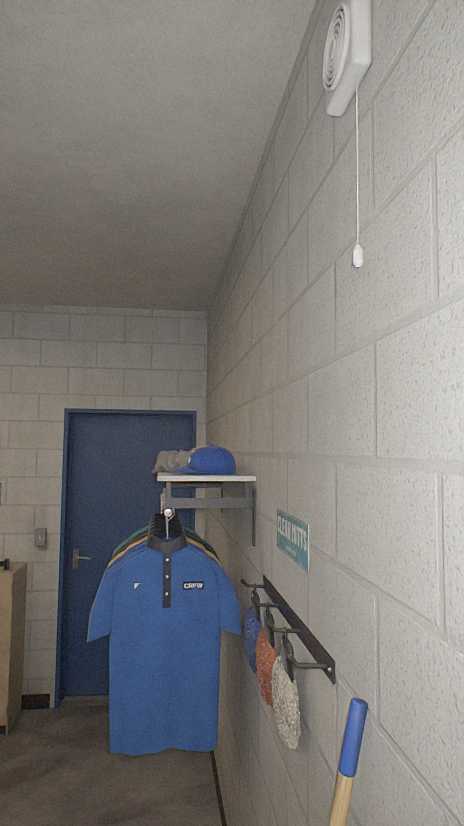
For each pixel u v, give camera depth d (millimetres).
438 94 698
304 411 1317
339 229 1081
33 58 1489
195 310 4201
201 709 1958
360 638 926
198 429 4157
